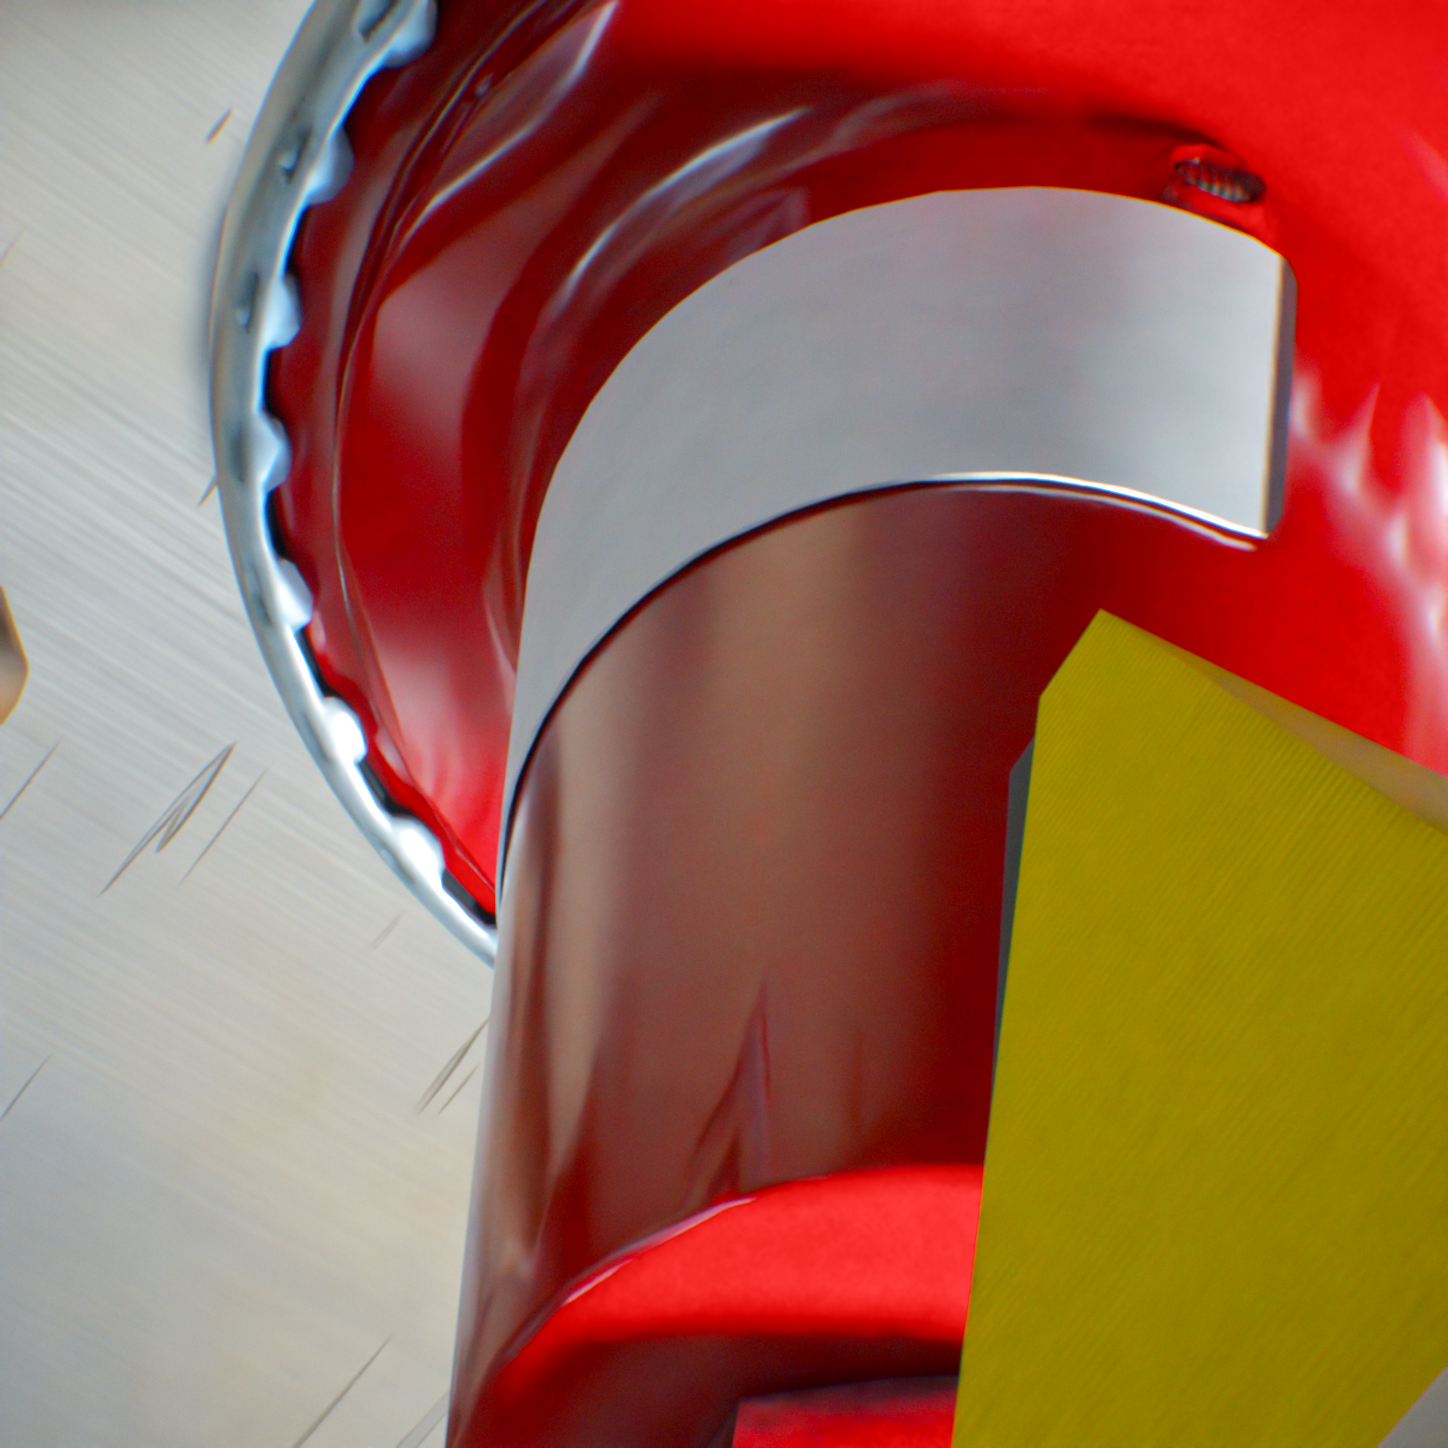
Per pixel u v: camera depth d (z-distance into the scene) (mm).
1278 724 67
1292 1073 58
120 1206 301
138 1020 295
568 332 147
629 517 129
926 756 109
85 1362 306
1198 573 118
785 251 136
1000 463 121
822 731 111
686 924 106
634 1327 98
